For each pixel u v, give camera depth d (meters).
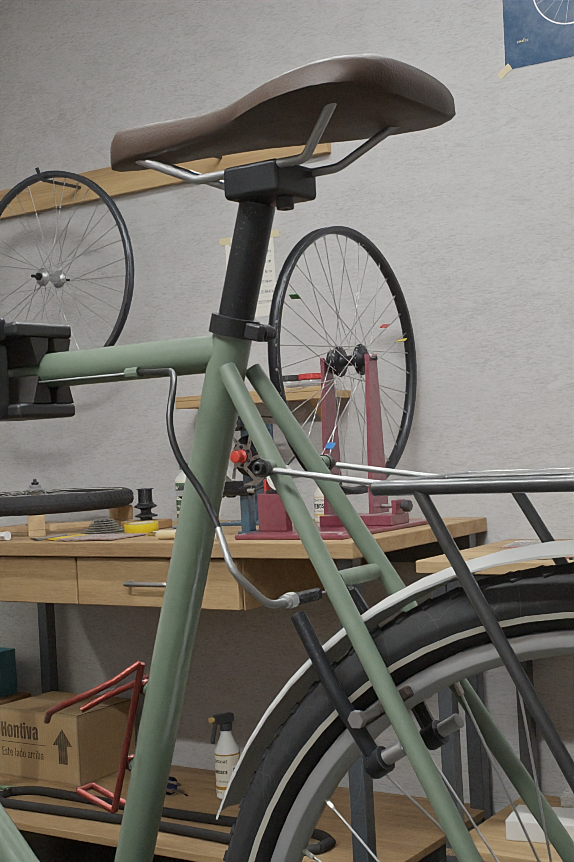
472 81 2.832
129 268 3.217
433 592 2.439
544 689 2.767
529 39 2.752
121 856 0.984
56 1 3.538
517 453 2.790
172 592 0.949
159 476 3.366
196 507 0.937
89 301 3.493
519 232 2.776
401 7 2.928
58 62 3.539
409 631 0.830
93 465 3.498
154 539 2.679
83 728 3.183
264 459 0.867
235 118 0.866
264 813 0.899
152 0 3.344
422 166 2.906
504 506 2.810
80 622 3.539
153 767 0.969
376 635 0.850
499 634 0.734
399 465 2.957
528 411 2.774
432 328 2.901
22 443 3.651
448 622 0.812
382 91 0.803
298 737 0.879
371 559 0.901
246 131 0.888
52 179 3.534
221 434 0.929
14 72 3.637
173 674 0.958
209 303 3.260
